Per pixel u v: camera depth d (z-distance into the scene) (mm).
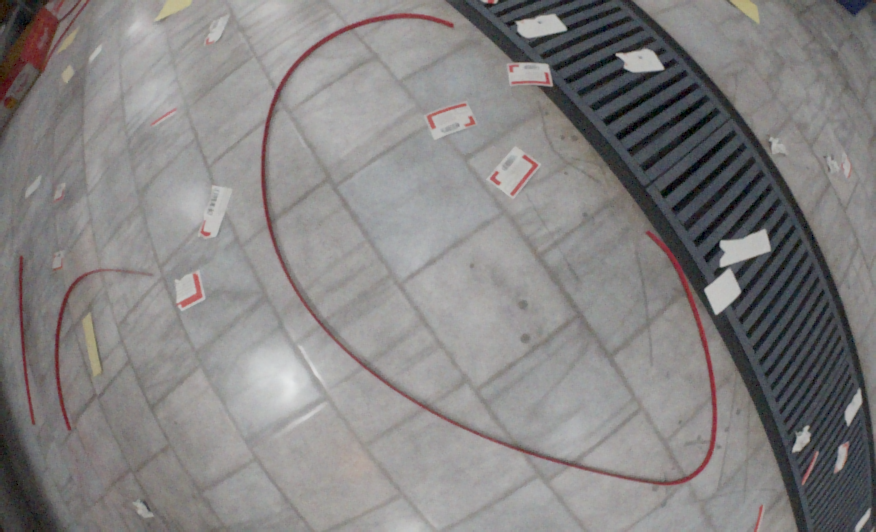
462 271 433
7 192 483
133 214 452
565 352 418
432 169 450
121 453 395
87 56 530
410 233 440
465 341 422
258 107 470
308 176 452
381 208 444
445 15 487
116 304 432
